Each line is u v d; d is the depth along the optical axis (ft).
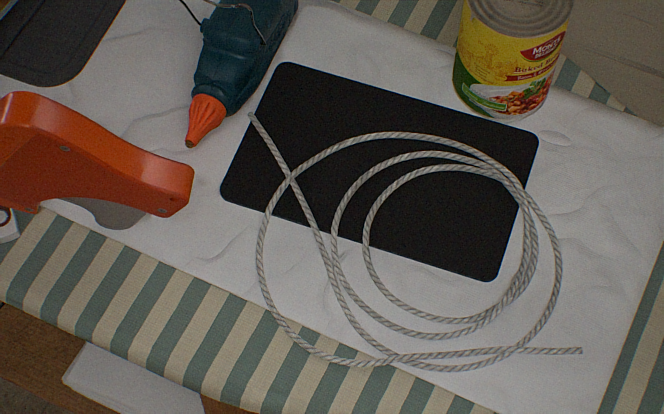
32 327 4.672
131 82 2.844
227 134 2.770
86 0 2.957
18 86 2.836
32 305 2.567
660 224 2.656
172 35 2.917
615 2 3.332
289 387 2.464
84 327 2.539
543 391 2.453
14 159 2.368
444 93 2.835
